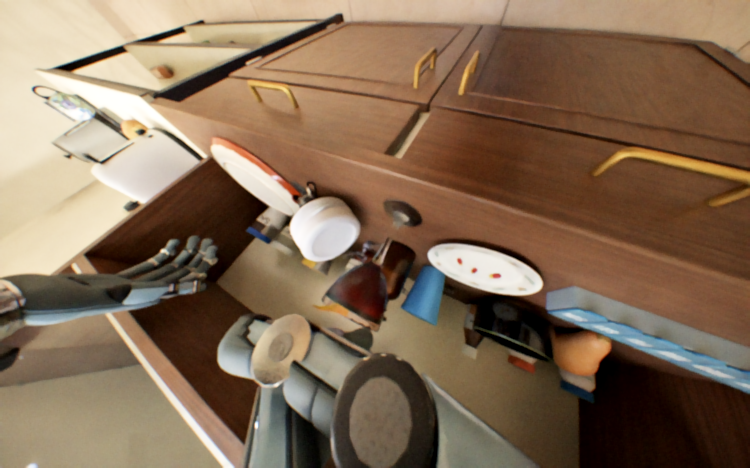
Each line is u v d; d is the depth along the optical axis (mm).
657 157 141
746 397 191
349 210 277
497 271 235
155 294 234
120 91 368
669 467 222
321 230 225
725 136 191
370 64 380
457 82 305
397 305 494
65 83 565
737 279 104
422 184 169
